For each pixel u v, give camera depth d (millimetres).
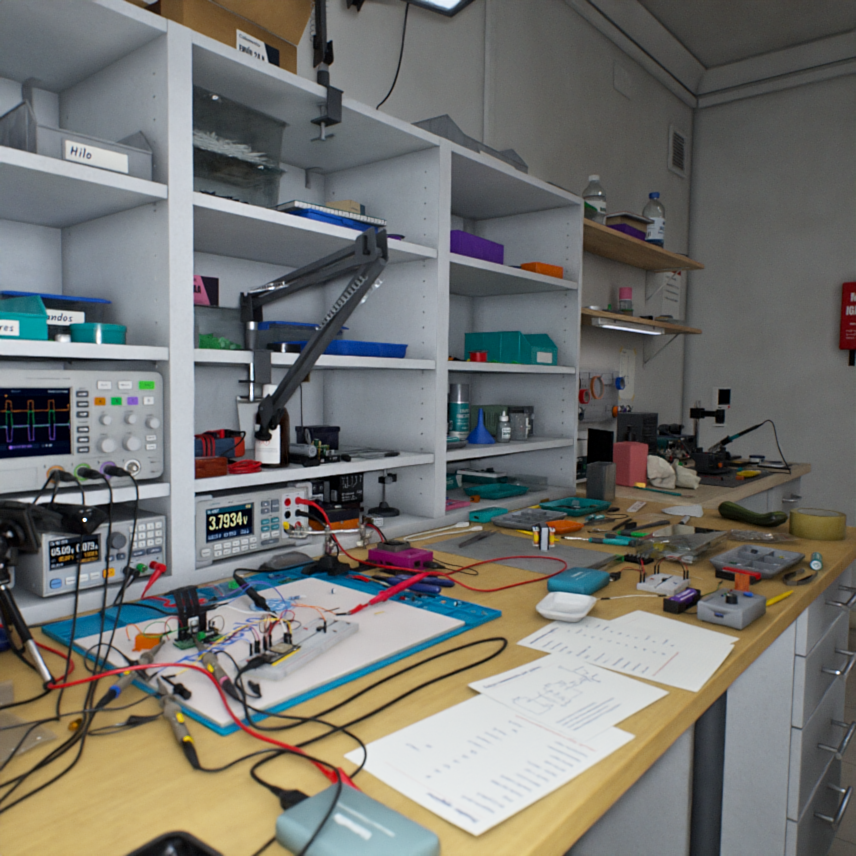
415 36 1919
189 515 1049
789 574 1144
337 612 926
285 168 1581
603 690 718
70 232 1200
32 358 1039
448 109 2042
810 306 3181
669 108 3248
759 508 2572
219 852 444
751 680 1303
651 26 2918
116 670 693
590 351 2786
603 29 2694
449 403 1898
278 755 585
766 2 2765
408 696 701
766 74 3245
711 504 1936
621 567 1202
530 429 1983
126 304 1088
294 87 1164
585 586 1023
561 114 2523
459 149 1493
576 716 662
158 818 502
